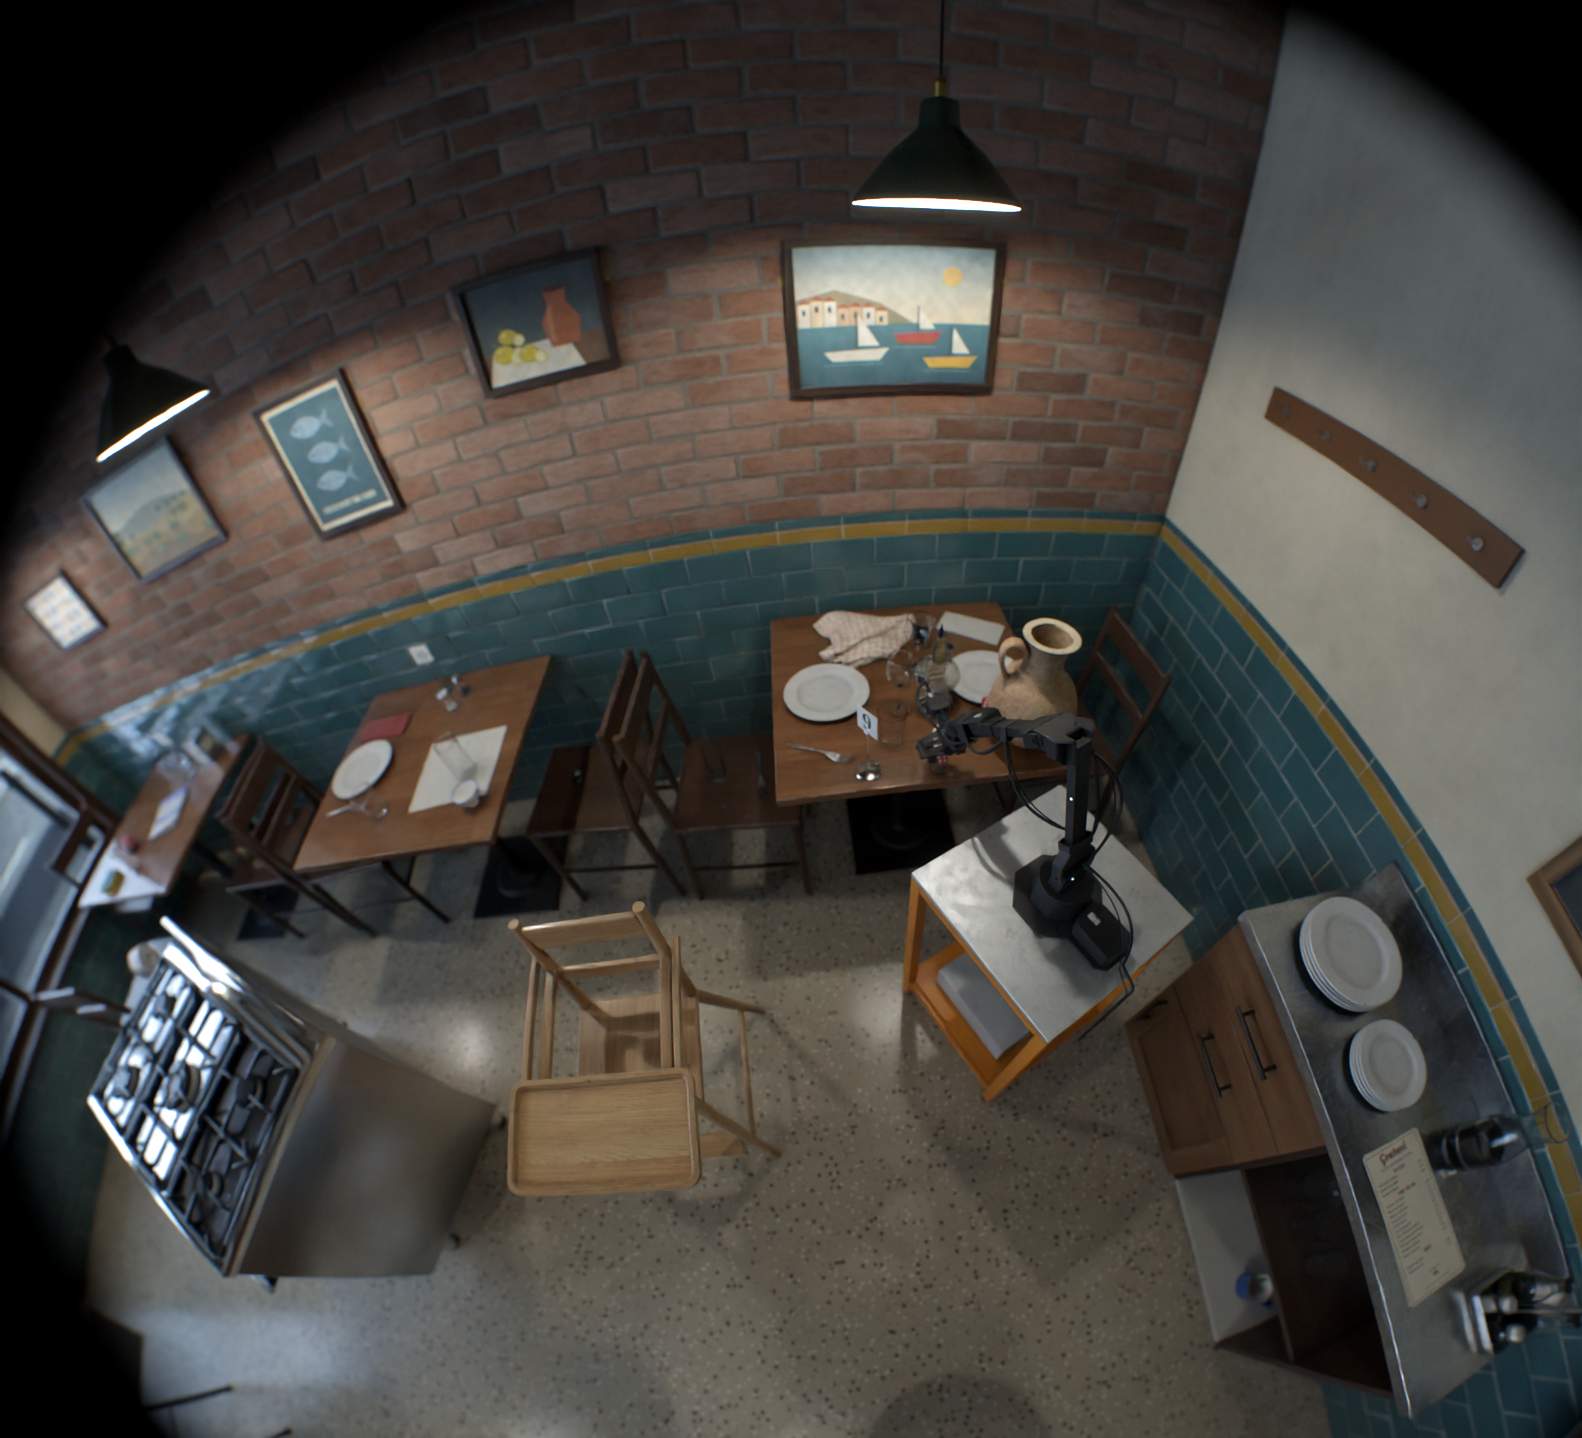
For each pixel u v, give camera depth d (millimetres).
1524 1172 657
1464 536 721
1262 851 1529
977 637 1815
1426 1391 519
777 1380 1230
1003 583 1901
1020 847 1337
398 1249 1097
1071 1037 1821
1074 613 2038
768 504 1556
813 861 2221
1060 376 1322
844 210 932
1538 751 675
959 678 1524
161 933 1702
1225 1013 1193
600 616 1754
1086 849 1122
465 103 540
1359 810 1145
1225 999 1192
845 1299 1372
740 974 1956
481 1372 1147
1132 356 1272
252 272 619
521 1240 1405
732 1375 1232
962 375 1301
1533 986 701
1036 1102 1702
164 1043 841
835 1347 1291
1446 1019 893
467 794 1436
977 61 655
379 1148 1070
